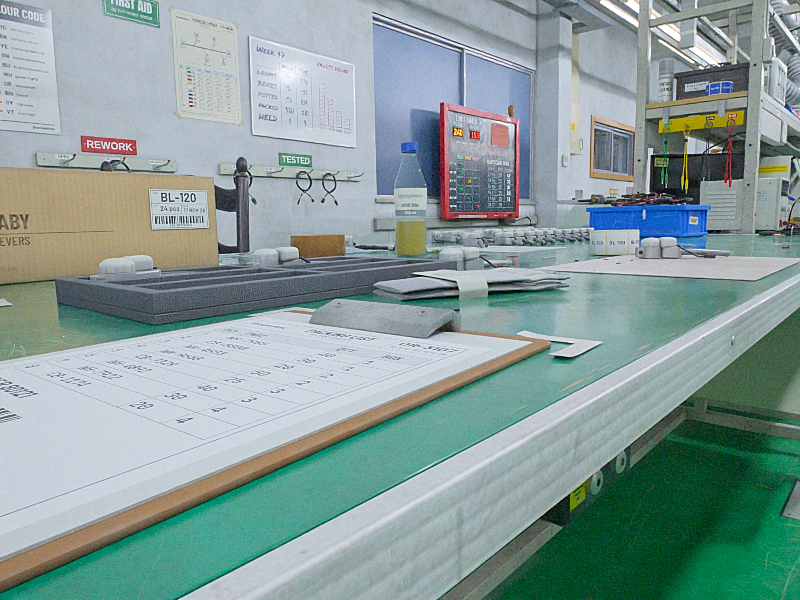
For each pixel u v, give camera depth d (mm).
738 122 2069
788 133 3025
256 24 3615
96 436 190
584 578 1400
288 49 3794
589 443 232
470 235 1492
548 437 205
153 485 154
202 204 957
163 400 228
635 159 2328
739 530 1596
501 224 5842
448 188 5024
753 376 1561
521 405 228
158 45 3169
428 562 157
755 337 472
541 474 203
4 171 735
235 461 169
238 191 1814
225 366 281
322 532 136
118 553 130
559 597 1332
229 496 156
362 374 262
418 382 248
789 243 1405
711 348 367
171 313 431
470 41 5283
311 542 132
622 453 295
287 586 120
